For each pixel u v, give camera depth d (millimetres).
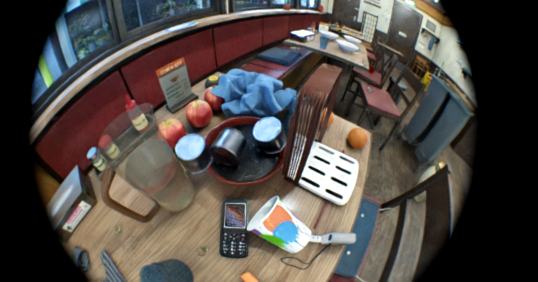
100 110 527
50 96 257
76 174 228
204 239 244
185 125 460
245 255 215
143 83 711
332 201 286
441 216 141
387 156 1149
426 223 187
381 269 483
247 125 394
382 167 1074
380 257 555
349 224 252
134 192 296
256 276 195
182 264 200
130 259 177
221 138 285
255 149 343
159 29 689
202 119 409
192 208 289
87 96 434
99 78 483
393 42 2709
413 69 2635
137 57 618
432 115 764
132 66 606
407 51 2528
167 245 224
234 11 1026
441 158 1000
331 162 347
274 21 1506
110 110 583
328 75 209
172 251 216
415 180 910
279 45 1865
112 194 279
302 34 1076
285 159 295
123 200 275
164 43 734
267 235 205
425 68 2159
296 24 2000
